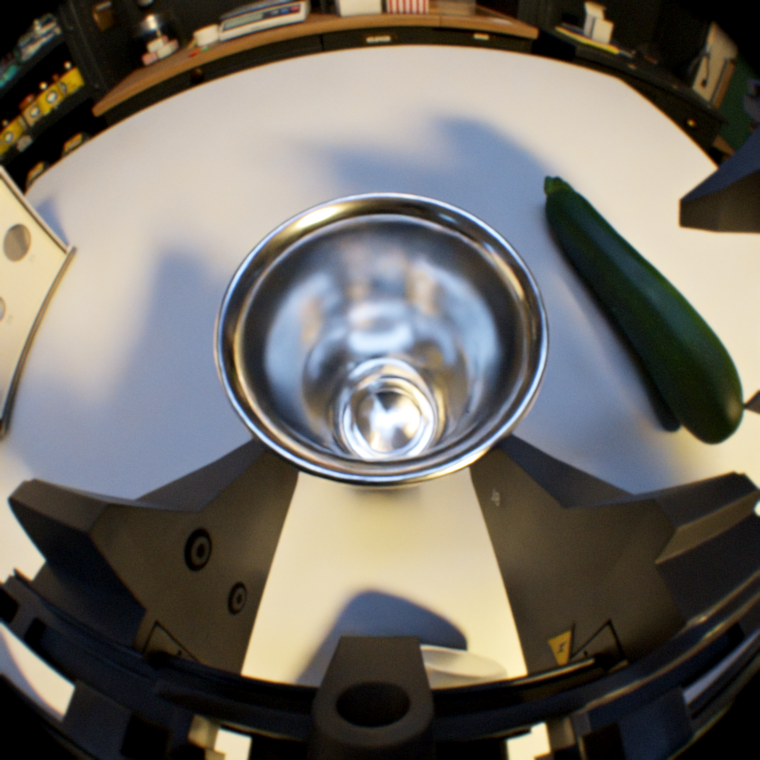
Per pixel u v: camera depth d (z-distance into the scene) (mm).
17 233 182
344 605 132
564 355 171
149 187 263
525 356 68
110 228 246
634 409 156
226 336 72
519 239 203
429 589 133
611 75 501
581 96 318
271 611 131
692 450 143
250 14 427
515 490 70
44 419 174
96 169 316
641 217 214
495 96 296
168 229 231
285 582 137
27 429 172
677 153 274
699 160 277
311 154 252
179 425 168
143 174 278
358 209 86
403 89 303
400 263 103
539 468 66
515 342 73
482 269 84
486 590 131
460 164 236
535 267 194
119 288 212
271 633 127
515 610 65
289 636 126
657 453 146
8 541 135
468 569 135
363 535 144
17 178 698
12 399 183
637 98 354
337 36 492
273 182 239
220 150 273
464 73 329
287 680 116
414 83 311
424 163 238
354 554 141
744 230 53
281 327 96
